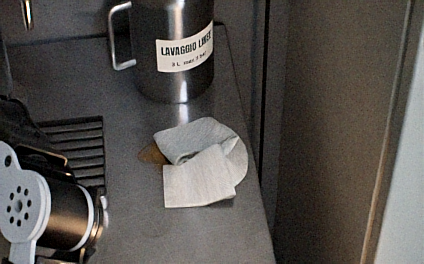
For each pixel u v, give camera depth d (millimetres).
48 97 1335
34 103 1325
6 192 652
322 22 1239
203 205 1164
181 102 1320
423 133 911
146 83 1307
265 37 1336
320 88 1296
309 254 1505
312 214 1447
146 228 1136
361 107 1060
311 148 1408
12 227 639
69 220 654
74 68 1389
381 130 977
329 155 1273
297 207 1590
